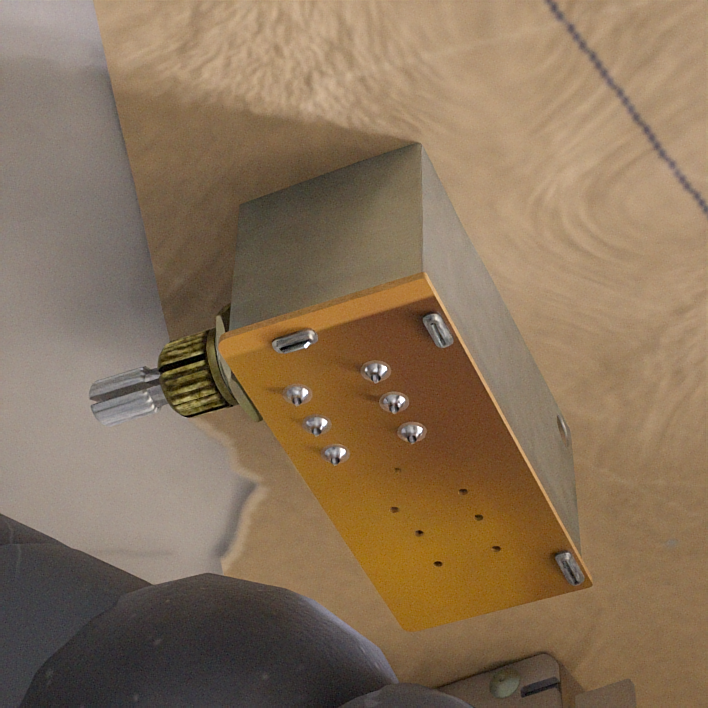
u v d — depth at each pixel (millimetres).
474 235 235
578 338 247
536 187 230
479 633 286
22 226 237
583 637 286
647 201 231
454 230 229
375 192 223
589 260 238
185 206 232
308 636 97
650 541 272
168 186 230
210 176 229
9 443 263
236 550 273
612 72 219
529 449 233
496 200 231
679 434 258
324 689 95
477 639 287
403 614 242
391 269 213
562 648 288
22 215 236
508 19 215
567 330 246
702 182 229
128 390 236
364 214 221
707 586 278
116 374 254
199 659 94
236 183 230
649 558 275
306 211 226
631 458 261
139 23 215
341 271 216
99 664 95
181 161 227
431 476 226
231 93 221
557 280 240
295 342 210
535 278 240
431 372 214
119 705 93
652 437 258
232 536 275
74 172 232
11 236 238
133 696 93
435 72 220
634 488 265
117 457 264
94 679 94
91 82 223
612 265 238
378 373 213
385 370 214
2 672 98
